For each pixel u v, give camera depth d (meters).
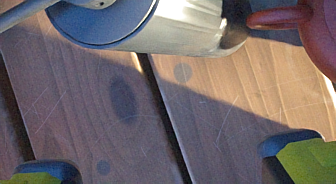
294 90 0.300
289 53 0.300
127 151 0.345
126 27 0.164
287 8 0.226
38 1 0.166
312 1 0.228
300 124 0.300
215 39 0.247
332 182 0.075
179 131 0.330
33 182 0.084
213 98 0.320
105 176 0.353
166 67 0.331
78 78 0.357
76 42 0.172
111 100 0.348
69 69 0.360
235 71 0.313
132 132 0.343
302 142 0.087
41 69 0.369
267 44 0.305
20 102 0.378
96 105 0.353
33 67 0.372
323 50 0.228
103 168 0.353
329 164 0.079
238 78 0.313
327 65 0.231
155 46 0.192
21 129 0.394
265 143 0.088
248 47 0.309
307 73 0.297
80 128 0.359
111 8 0.165
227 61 0.315
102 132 0.352
